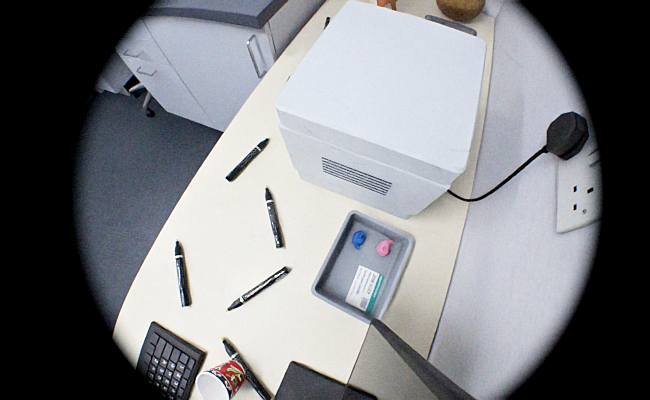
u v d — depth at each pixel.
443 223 0.482
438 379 0.108
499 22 0.694
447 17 0.736
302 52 0.657
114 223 1.240
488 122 0.556
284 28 0.641
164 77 1.001
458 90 0.307
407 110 0.293
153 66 0.943
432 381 0.109
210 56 0.749
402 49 0.335
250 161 0.530
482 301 0.322
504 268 0.304
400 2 0.761
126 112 1.533
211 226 0.477
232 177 0.503
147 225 1.240
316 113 0.291
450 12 0.685
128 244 1.199
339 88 0.305
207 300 0.426
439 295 0.432
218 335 0.404
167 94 1.161
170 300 0.423
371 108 0.294
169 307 0.419
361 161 0.332
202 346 0.396
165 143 1.431
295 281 0.441
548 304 0.204
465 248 0.444
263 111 0.580
